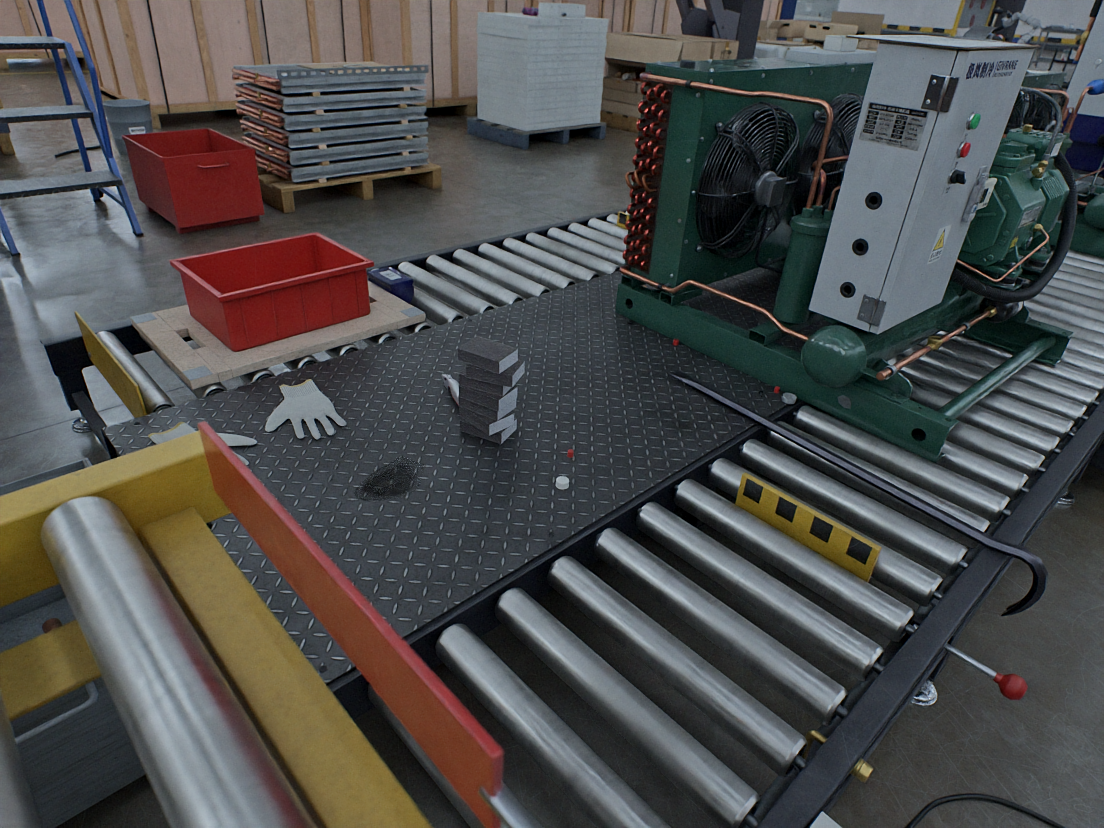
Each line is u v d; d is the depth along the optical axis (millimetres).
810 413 1614
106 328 1809
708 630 1078
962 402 1564
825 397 1609
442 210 3773
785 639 1384
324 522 1210
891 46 1250
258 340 1688
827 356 1459
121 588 500
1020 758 1190
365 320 1853
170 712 421
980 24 9049
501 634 1358
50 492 602
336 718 494
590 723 1205
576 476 1360
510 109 5241
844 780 918
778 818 823
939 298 1592
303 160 3571
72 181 2989
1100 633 1440
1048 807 1120
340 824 433
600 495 1313
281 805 383
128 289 2668
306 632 1008
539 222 3677
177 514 667
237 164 3232
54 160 4251
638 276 1887
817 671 996
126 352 1697
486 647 1009
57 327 2369
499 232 3498
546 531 1219
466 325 1920
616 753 1160
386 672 445
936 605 1129
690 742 891
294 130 3570
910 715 1251
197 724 414
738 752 1173
